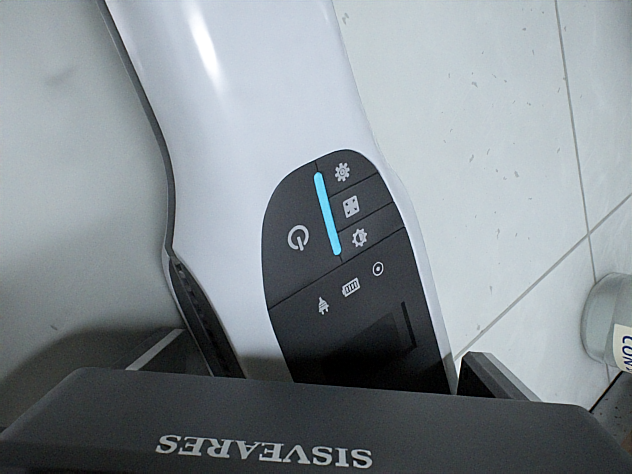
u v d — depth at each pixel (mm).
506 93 235
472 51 217
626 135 311
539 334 284
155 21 90
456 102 216
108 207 140
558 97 261
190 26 89
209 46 91
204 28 90
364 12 181
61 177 132
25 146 126
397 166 201
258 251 104
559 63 257
